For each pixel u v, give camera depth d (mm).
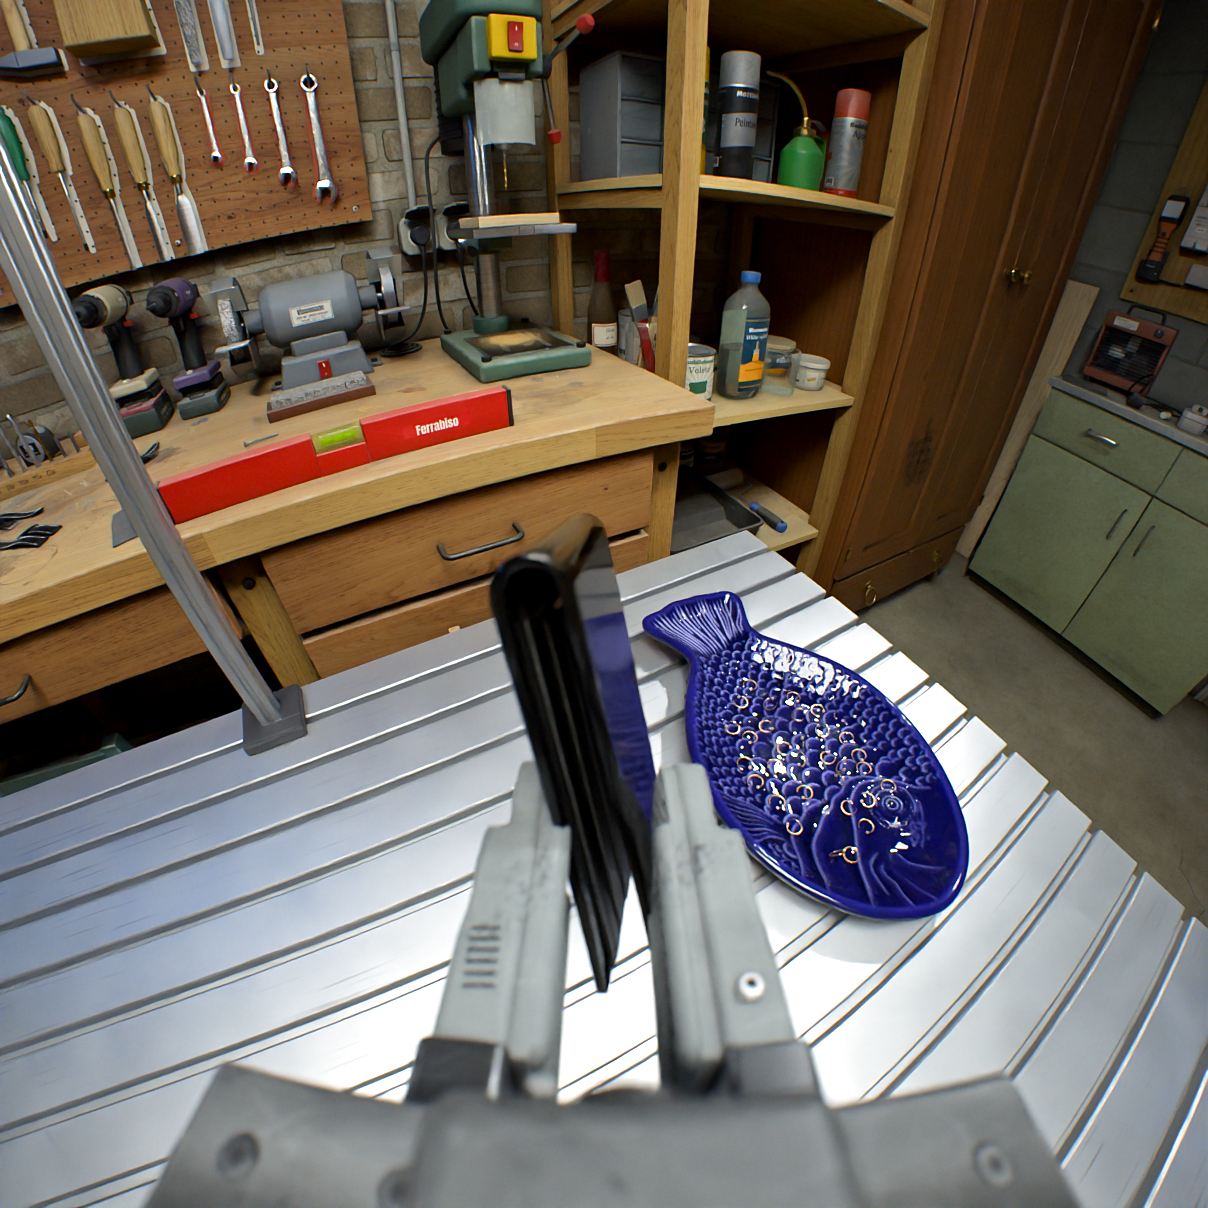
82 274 606
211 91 547
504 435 588
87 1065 211
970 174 707
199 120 565
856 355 981
